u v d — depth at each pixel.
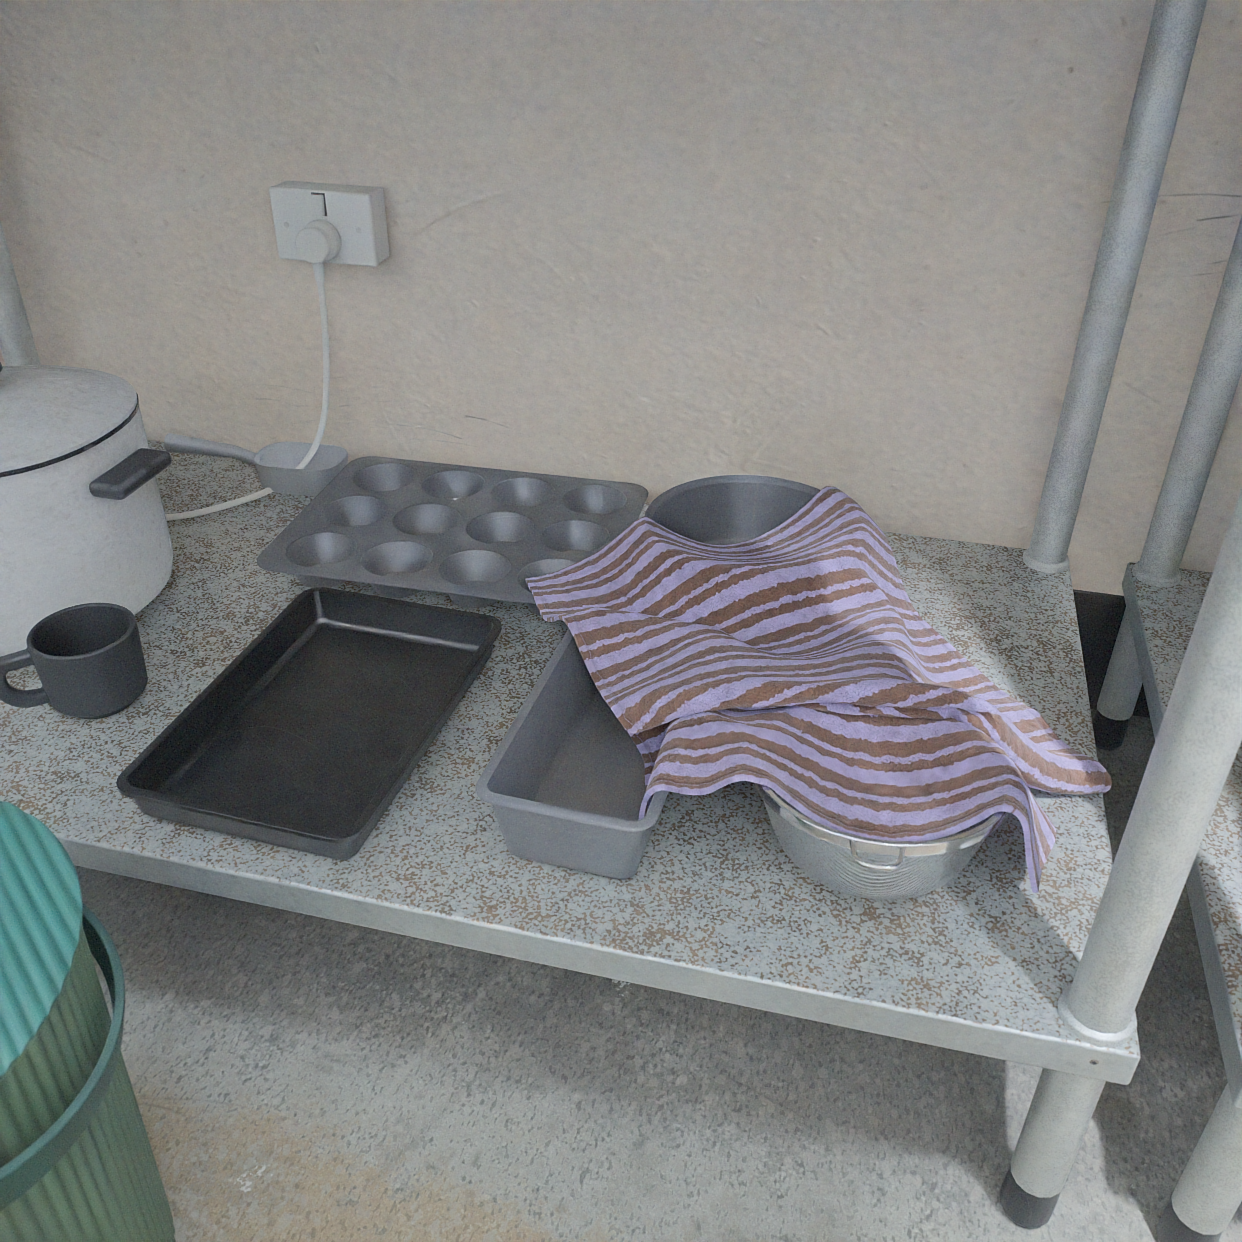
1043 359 1.151
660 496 1.152
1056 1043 0.707
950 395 1.194
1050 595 1.142
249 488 1.319
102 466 0.987
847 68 1.054
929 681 0.991
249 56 1.181
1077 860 0.835
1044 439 1.195
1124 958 0.665
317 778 0.898
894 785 0.819
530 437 1.342
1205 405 1.057
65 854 0.667
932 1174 0.863
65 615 0.968
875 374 1.202
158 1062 0.936
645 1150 0.877
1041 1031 0.711
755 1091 0.921
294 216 1.215
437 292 1.272
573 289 1.232
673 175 1.143
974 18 1.008
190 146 1.250
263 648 1.002
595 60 1.103
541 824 0.792
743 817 0.869
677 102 1.105
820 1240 0.820
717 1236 0.822
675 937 0.771
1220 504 1.186
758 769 0.782
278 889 0.813
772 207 1.136
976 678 1.017
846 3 1.026
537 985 1.006
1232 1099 0.701
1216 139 1.012
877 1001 0.729
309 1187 0.849
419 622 1.053
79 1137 0.603
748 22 1.053
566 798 0.882
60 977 0.592
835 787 0.810
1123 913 0.651
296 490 1.292
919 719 0.851
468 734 0.949
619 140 1.137
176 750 0.899
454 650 1.047
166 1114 0.897
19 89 1.262
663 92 1.103
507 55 1.120
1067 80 1.016
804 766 0.812
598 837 0.784
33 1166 0.565
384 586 1.109
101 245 1.343
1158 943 0.660
